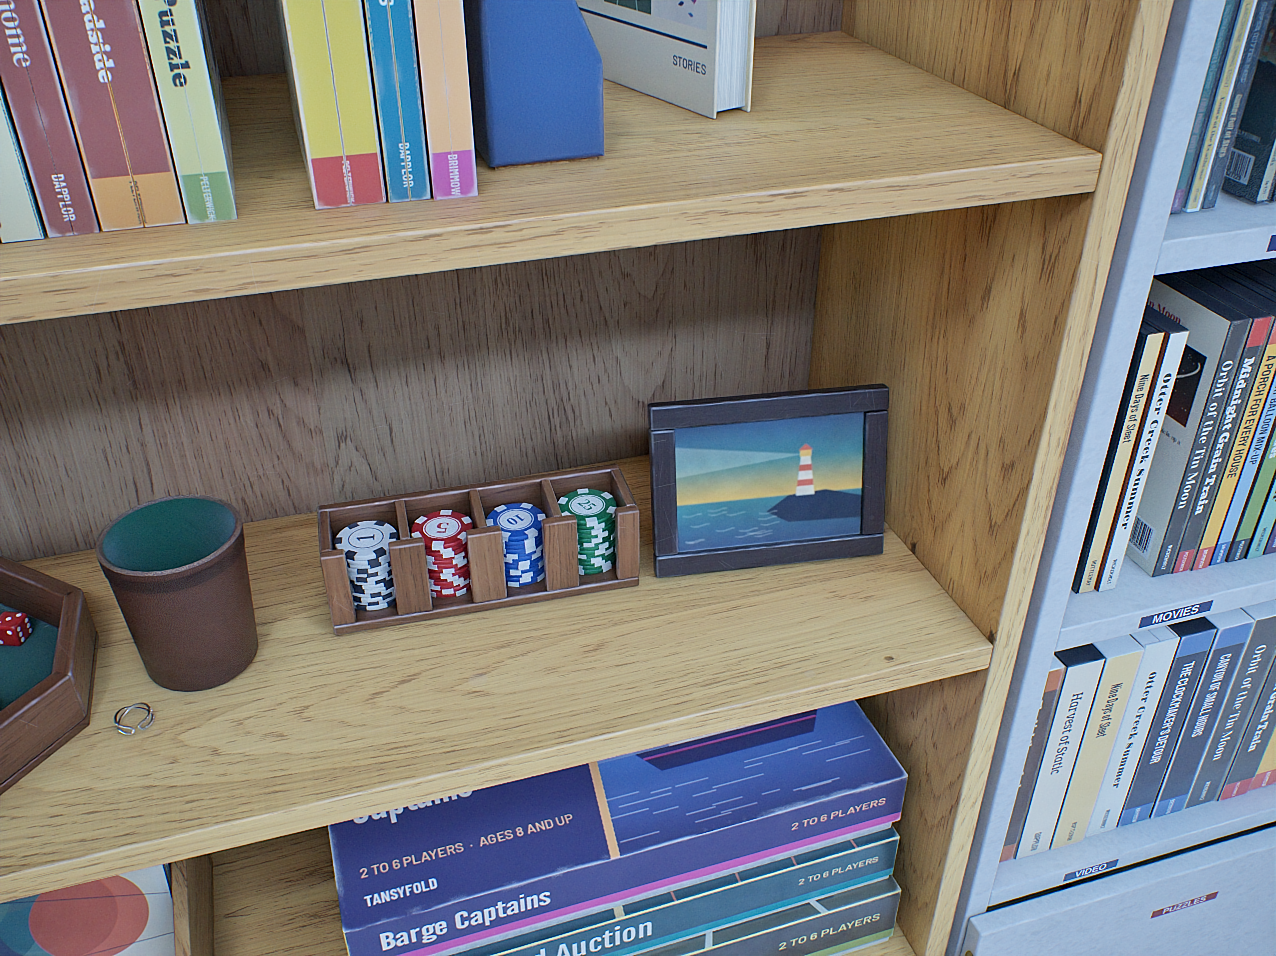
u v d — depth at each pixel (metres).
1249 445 0.732
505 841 0.786
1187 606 0.757
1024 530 0.669
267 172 0.527
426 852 0.778
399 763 0.637
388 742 0.650
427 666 0.703
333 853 0.778
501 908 0.764
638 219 0.492
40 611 0.722
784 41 0.745
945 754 0.804
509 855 0.776
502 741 0.651
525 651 0.714
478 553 0.720
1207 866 0.917
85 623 0.695
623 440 0.895
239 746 0.648
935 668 0.712
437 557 0.728
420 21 0.456
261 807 0.611
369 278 0.470
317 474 0.829
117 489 0.788
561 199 0.496
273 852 0.990
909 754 0.858
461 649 0.716
